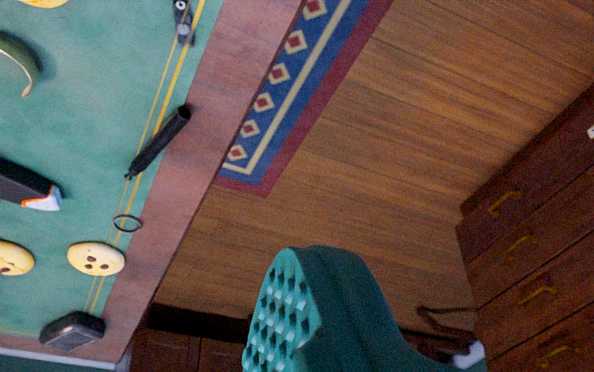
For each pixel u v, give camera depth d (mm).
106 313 768
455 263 2124
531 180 1491
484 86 1447
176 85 462
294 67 1374
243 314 2388
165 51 435
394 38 1323
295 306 59
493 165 1691
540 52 1369
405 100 1475
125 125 495
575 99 1488
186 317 2392
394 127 1552
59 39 424
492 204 1612
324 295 57
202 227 1887
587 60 1393
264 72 456
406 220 1896
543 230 1406
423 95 1464
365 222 1897
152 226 615
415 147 1617
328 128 1546
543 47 1358
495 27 1309
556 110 1522
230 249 1997
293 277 64
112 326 799
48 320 776
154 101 474
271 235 1938
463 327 2562
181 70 450
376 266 2121
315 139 1578
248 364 76
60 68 445
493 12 1277
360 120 1526
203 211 1819
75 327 743
